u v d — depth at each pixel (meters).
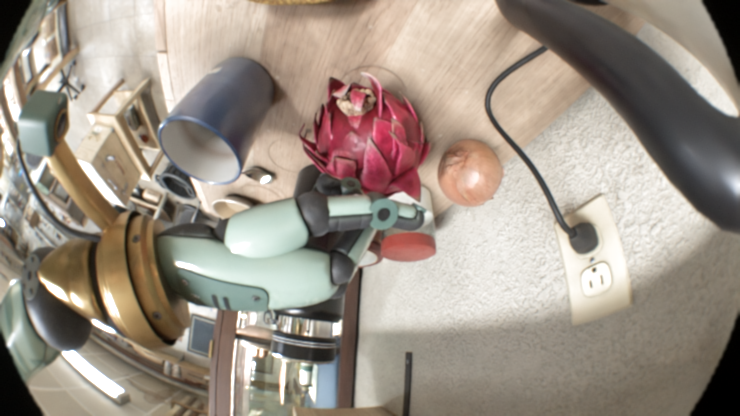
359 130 0.160
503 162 0.274
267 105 0.190
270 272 0.080
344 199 0.096
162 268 0.066
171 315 0.060
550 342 0.154
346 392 0.502
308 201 0.090
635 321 0.075
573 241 0.140
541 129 0.217
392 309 0.488
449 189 0.232
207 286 0.071
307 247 0.091
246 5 0.126
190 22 0.125
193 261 0.069
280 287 0.081
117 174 0.894
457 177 0.220
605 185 0.143
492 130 0.232
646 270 0.081
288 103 0.219
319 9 0.137
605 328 0.103
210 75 0.143
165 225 2.422
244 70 0.159
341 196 0.099
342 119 0.167
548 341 0.157
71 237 1.379
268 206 0.086
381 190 0.190
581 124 0.175
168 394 1.180
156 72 0.895
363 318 0.623
